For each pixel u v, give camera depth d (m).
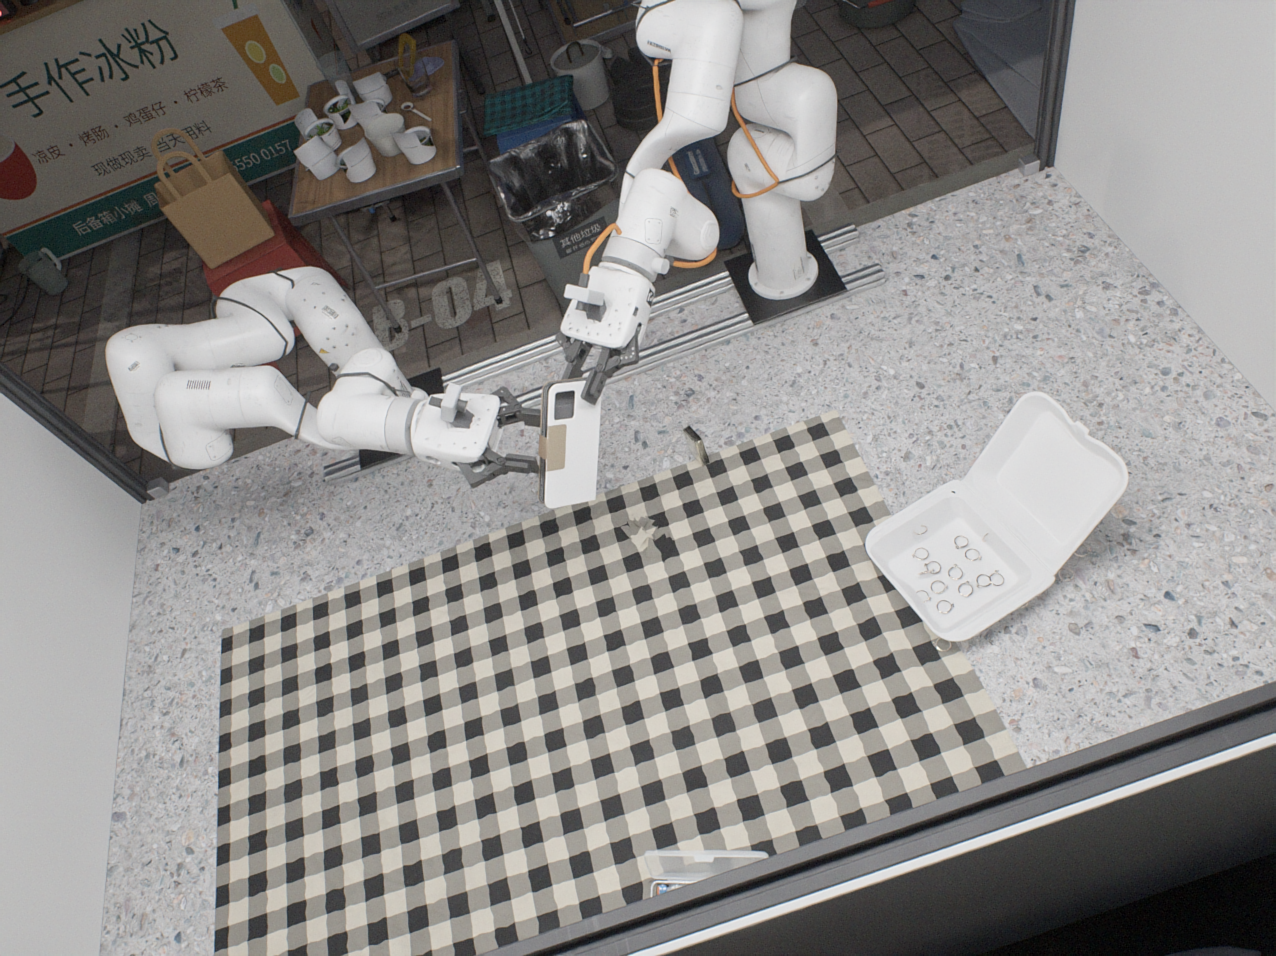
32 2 3.095
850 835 0.599
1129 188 1.522
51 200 3.579
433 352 2.961
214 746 1.474
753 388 1.617
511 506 1.601
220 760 1.456
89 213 3.660
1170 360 1.447
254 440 2.932
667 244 1.207
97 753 1.466
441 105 2.750
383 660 1.488
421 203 3.433
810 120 1.343
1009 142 2.866
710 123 1.210
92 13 3.117
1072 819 0.584
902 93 3.122
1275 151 1.168
